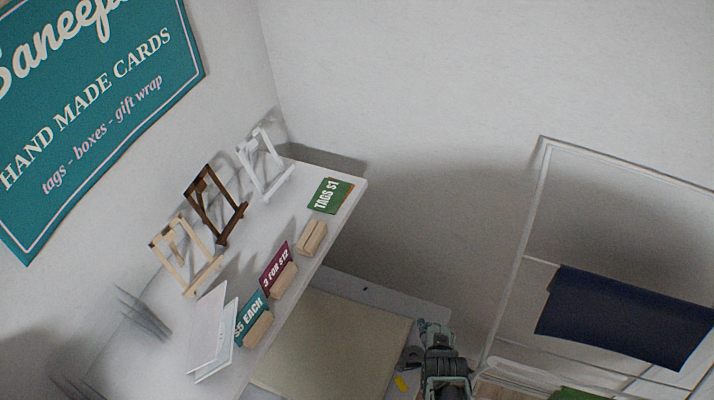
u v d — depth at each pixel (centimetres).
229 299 79.1
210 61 82.5
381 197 120.0
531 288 119.3
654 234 84.4
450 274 132.1
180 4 67.8
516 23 68.2
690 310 72.9
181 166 84.0
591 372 138.6
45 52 47.0
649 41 57.5
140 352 72.4
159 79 69.3
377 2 77.4
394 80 89.7
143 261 80.2
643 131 69.7
